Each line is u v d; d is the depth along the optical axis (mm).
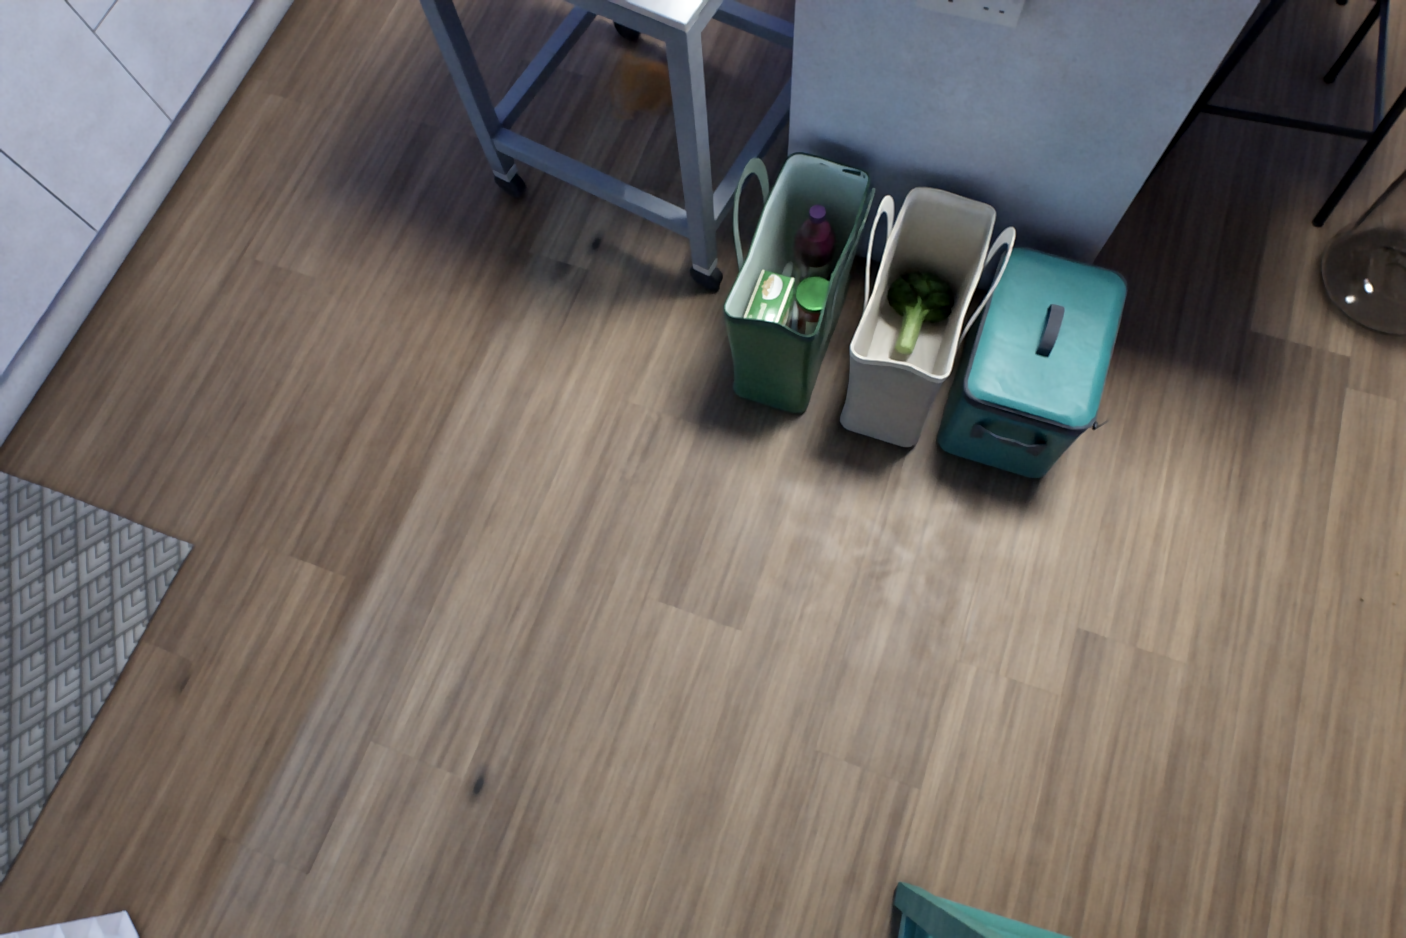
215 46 2015
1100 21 1227
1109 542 1679
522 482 1793
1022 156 1499
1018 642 1626
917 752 1573
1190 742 1551
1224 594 1633
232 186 2091
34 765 1652
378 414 1865
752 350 1597
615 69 2141
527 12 2219
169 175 2082
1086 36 1255
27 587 1776
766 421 1805
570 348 1890
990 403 1506
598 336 1896
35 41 1640
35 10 1624
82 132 1779
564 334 1903
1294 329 1803
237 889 1565
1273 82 2010
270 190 2080
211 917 1552
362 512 1792
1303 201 1902
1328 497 1683
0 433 1882
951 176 1602
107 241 1981
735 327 1540
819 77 1498
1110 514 1697
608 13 1310
